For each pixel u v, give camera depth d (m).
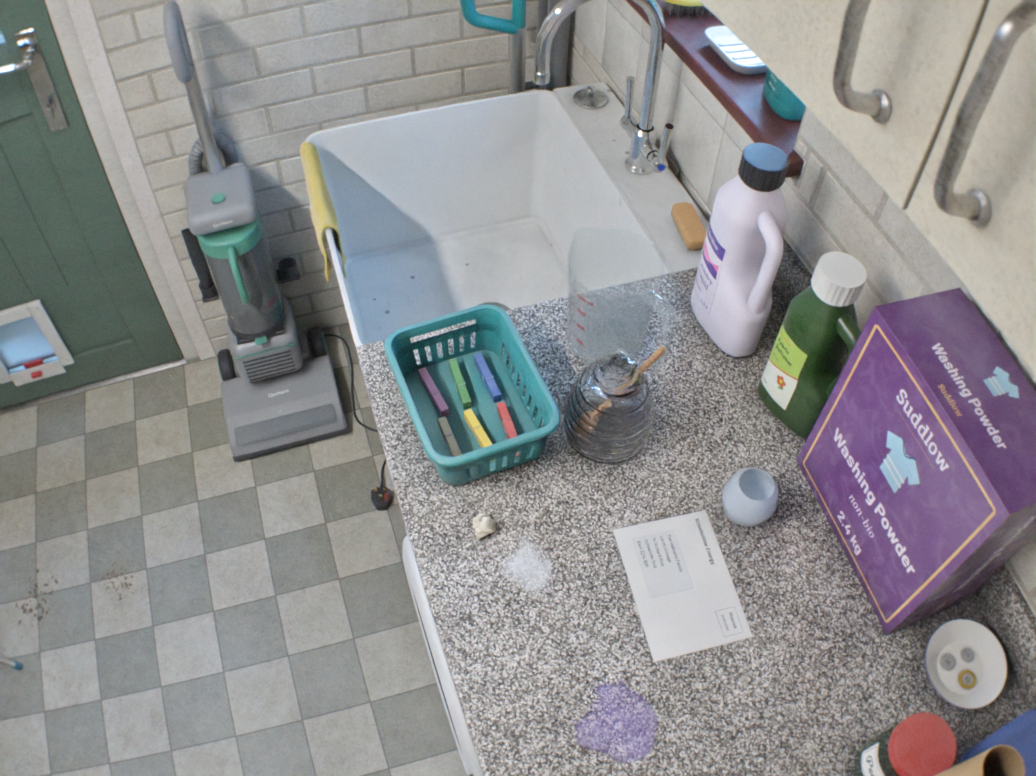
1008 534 0.678
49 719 1.577
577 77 1.725
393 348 0.991
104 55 1.439
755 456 0.988
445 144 1.545
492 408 1.018
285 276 1.962
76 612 1.741
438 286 1.629
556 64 1.698
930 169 0.414
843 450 0.872
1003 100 0.346
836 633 0.849
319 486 1.976
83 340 2.022
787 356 0.947
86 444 2.025
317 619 1.770
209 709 1.629
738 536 0.922
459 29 1.690
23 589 1.764
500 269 1.662
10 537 1.846
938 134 0.405
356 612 1.784
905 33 0.397
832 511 0.921
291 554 1.864
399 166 1.548
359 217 1.606
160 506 1.925
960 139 0.333
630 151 1.358
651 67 1.218
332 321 2.266
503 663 0.828
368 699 1.664
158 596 1.781
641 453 0.988
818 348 0.900
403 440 0.991
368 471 2.006
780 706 0.800
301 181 1.868
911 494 0.760
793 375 0.951
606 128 1.454
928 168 0.415
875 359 0.778
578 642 0.843
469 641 0.841
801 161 1.029
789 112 1.072
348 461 2.022
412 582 1.160
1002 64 0.299
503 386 1.039
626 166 1.378
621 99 1.538
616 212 1.370
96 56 1.433
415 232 1.682
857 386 0.820
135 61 1.475
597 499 0.948
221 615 1.763
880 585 0.844
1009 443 0.664
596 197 1.438
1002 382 0.706
